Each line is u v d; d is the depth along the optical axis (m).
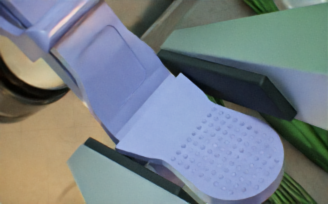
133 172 0.106
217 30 0.119
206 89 0.126
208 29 0.122
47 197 0.413
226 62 0.112
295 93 0.103
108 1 0.490
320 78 0.092
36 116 0.425
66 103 0.441
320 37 0.096
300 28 0.101
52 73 0.385
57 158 0.425
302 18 0.103
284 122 0.555
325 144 0.574
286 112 0.108
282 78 0.101
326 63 0.091
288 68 0.096
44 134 0.424
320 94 0.097
